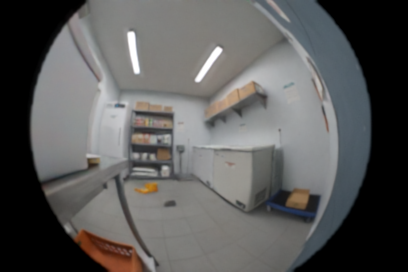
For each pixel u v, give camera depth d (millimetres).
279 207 603
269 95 1375
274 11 173
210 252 324
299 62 720
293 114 980
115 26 517
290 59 851
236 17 728
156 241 390
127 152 1967
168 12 643
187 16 763
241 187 1002
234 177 1153
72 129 66
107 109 1589
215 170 1619
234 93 1838
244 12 604
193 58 1699
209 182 1773
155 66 1803
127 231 376
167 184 1911
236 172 1134
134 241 290
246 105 1851
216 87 2857
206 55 1620
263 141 1488
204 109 3451
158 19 727
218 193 1531
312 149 666
